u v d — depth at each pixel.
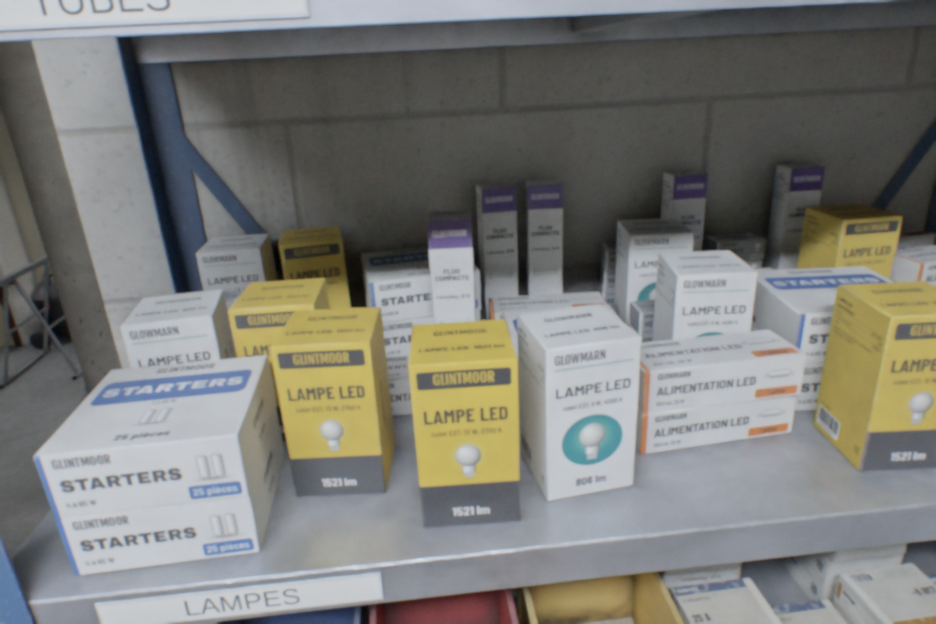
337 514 0.442
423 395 0.386
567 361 0.407
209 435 0.377
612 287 0.765
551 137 0.751
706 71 0.741
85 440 0.378
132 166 0.716
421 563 0.399
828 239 0.679
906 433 0.446
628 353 0.415
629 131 0.758
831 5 0.722
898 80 0.768
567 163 0.764
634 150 0.767
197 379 0.448
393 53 0.701
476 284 0.663
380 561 0.397
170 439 0.375
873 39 0.747
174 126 0.701
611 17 0.576
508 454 0.405
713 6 0.297
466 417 0.394
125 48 0.651
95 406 0.418
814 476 0.456
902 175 0.810
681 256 0.574
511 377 0.385
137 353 0.486
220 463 0.382
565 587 0.751
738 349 0.493
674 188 0.728
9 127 3.102
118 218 0.736
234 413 0.400
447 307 0.602
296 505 0.453
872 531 0.427
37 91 3.032
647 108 0.750
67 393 4.081
